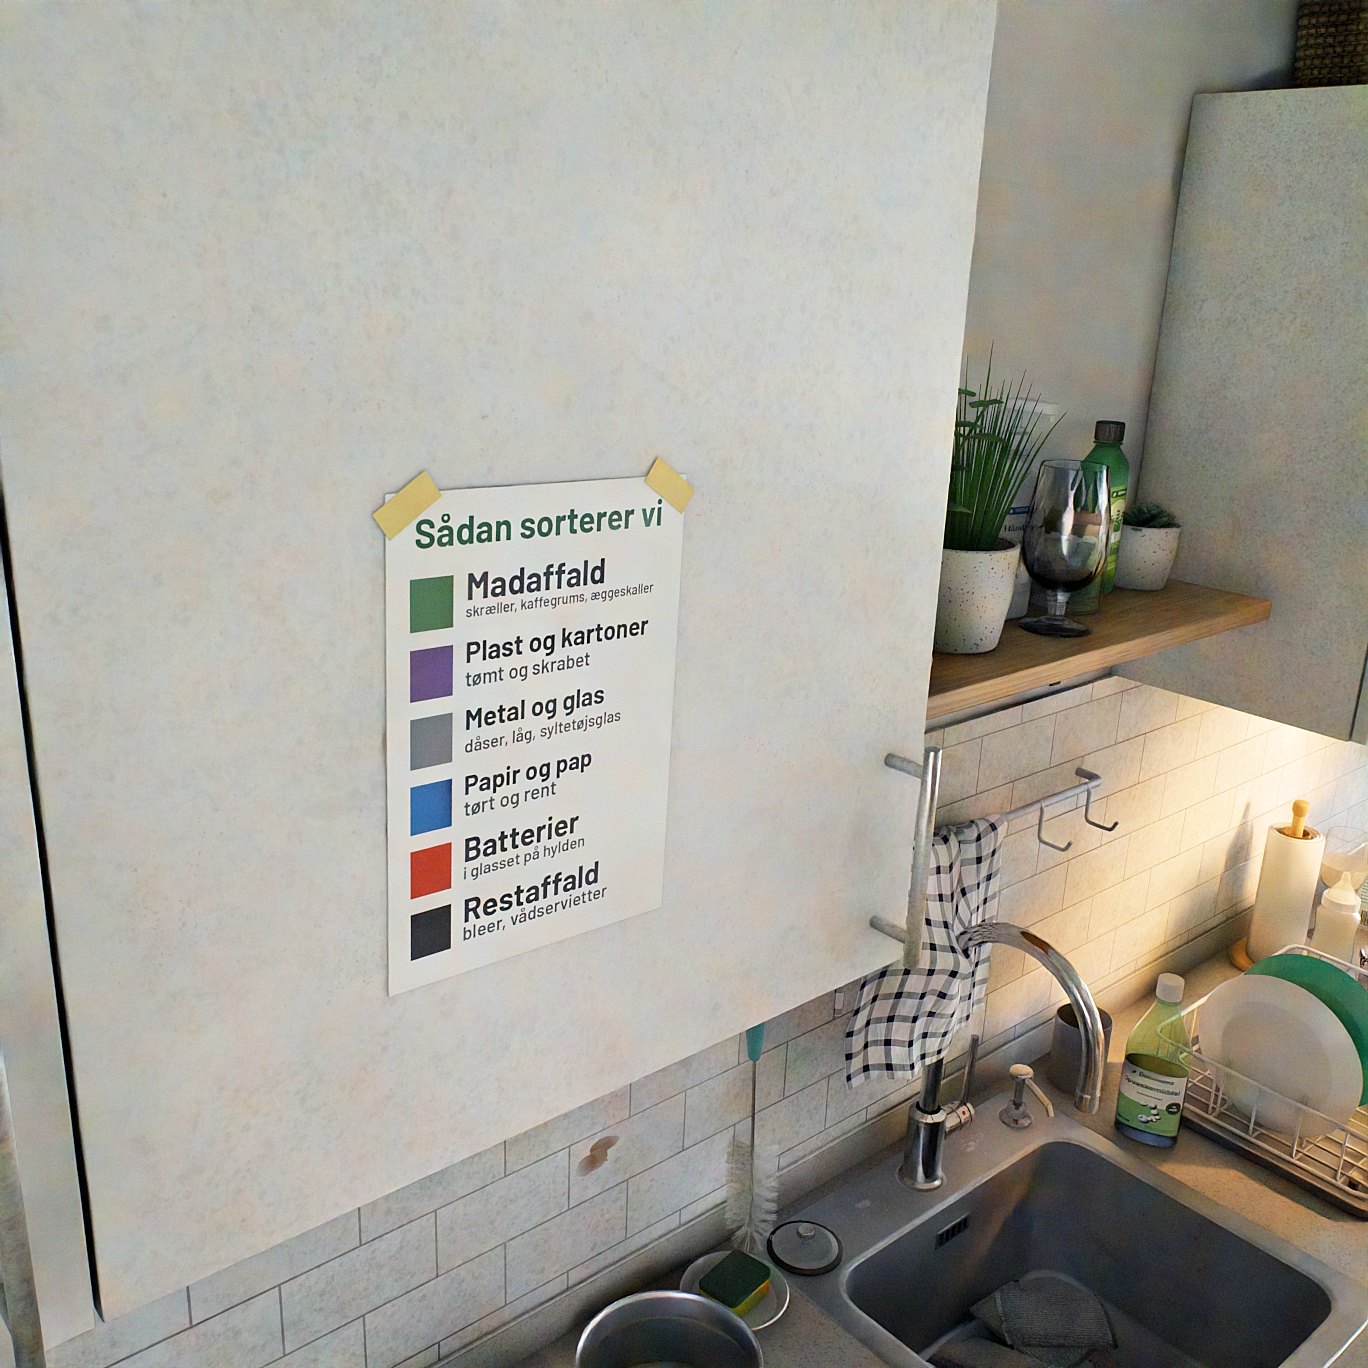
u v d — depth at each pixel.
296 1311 1.154
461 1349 1.295
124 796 0.601
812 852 0.931
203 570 0.597
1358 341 1.467
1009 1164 1.674
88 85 0.518
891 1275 1.549
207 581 0.600
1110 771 1.826
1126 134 1.495
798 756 0.895
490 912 0.754
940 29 0.805
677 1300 1.327
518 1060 0.801
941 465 0.912
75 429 0.547
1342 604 1.530
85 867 0.598
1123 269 1.558
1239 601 1.551
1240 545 1.609
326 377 0.611
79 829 0.591
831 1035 1.563
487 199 0.640
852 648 0.902
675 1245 1.468
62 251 0.527
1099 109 1.453
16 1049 0.599
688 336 0.741
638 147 0.688
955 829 1.558
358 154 0.594
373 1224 1.185
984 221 1.379
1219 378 1.593
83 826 0.592
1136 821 1.912
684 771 0.828
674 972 0.871
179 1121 0.662
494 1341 1.320
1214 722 1.990
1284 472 1.554
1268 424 1.558
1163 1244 1.644
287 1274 1.138
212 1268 0.697
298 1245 1.137
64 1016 0.613
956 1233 1.621
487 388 0.667
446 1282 1.262
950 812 1.602
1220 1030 1.730
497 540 0.693
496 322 0.661
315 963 0.690
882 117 0.793
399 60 0.595
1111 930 1.949
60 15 0.505
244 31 0.549
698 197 0.721
